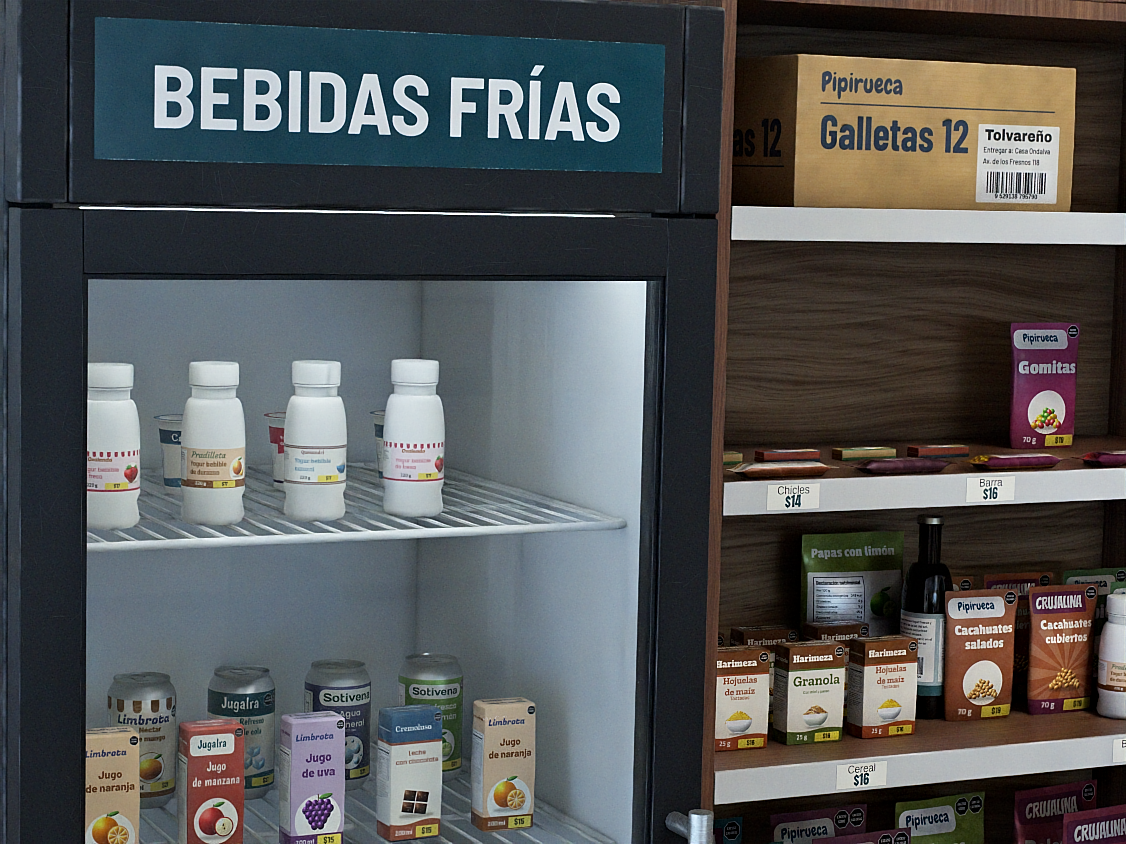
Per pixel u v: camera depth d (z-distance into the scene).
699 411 2.218
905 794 3.118
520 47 2.110
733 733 2.704
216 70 2.000
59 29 1.943
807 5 2.581
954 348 3.084
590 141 2.147
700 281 2.206
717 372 2.544
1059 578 3.187
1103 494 2.765
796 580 3.020
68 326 1.969
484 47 2.096
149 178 1.985
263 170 2.025
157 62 1.978
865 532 2.970
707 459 2.227
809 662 2.736
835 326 3.008
